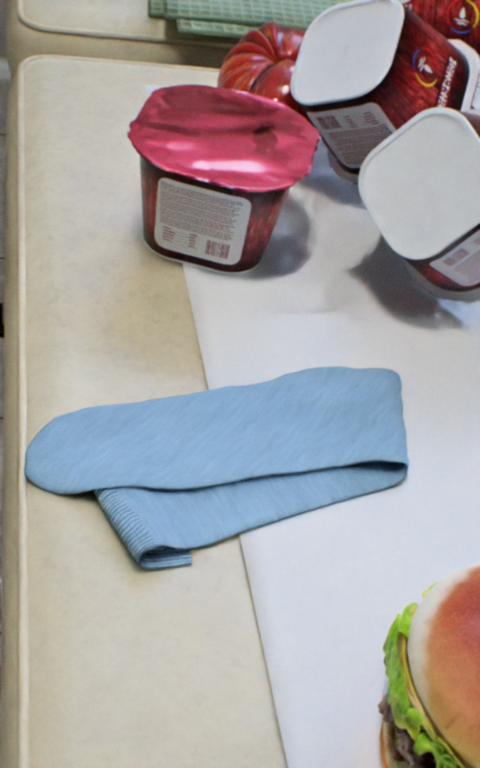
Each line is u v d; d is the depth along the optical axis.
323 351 0.740
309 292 0.779
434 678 0.478
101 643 0.569
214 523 0.628
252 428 0.676
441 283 0.772
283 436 0.676
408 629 0.510
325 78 0.802
